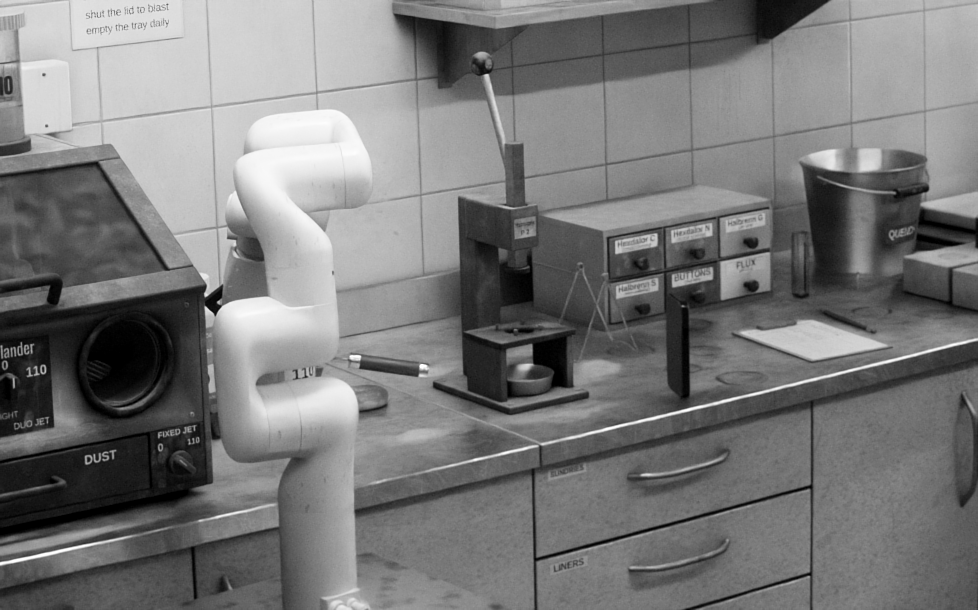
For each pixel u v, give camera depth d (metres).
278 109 4.177
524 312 4.374
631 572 3.727
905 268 4.358
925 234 4.721
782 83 4.718
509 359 4.068
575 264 4.264
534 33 4.422
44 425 3.303
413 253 4.333
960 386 4.043
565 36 4.456
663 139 4.585
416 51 4.303
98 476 3.349
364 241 4.281
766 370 3.915
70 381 3.318
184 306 3.392
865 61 4.820
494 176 4.404
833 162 4.657
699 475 3.777
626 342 4.135
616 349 4.094
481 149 4.386
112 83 4.022
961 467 4.061
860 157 4.659
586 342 4.149
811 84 4.755
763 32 4.677
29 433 3.294
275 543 3.412
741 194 4.424
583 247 4.240
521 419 3.724
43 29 3.955
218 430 3.702
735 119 4.667
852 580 3.959
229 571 3.379
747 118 4.682
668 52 4.575
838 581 3.944
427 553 3.539
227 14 4.115
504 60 4.395
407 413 3.787
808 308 4.291
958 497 4.064
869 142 4.842
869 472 3.956
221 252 4.145
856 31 4.802
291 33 4.178
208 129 4.115
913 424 3.996
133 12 4.028
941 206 4.808
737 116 4.669
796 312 4.268
